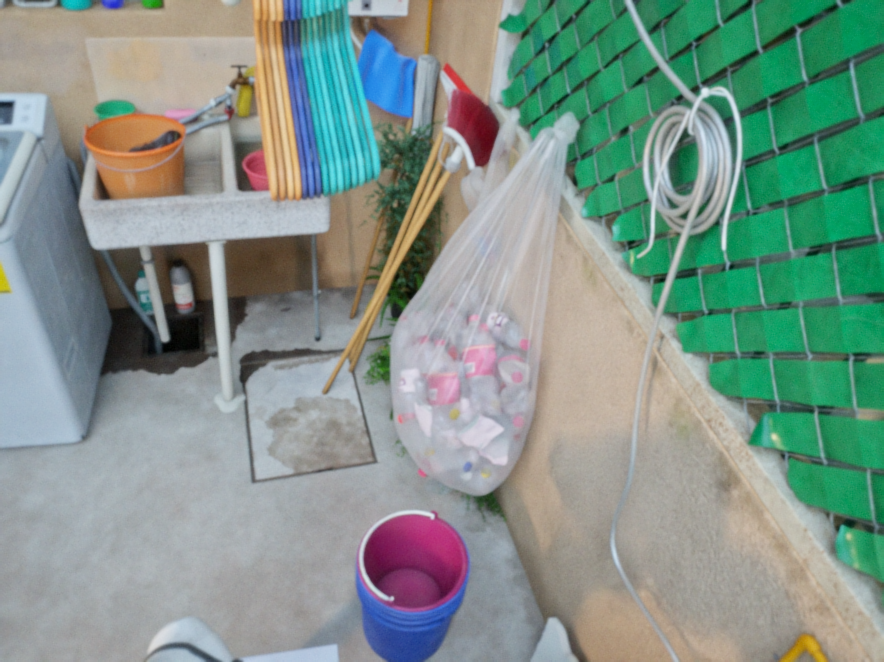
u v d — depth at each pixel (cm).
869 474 96.4
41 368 219.5
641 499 152.0
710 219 119.7
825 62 95.8
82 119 245.5
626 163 148.8
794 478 110.1
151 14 229.6
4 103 217.6
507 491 236.9
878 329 92.6
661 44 132.9
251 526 230.8
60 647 195.4
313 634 206.4
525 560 227.2
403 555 206.9
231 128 257.3
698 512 132.1
